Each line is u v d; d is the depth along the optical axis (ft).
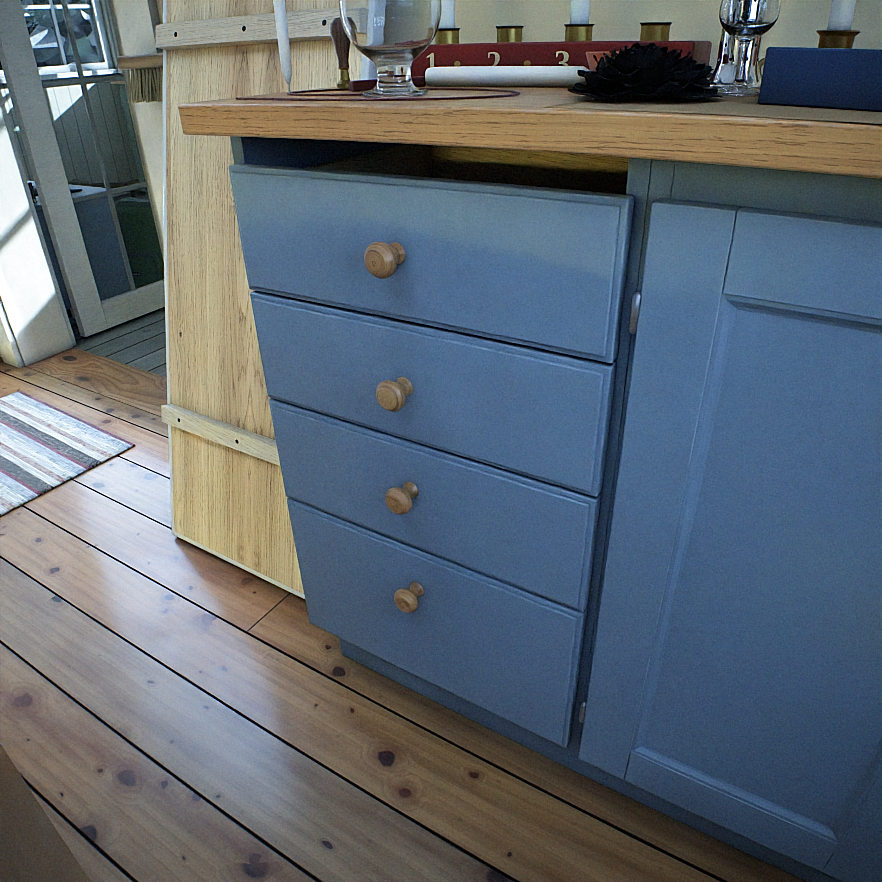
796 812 2.301
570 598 2.378
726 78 2.091
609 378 1.914
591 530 2.201
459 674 2.955
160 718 3.347
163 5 3.546
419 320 2.181
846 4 2.017
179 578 4.252
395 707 3.390
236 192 2.340
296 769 3.099
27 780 3.044
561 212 1.752
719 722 2.301
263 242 2.381
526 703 2.795
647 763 2.567
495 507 2.370
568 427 2.051
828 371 1.598
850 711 1.995
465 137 1.694
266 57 3.265
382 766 3.106
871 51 1.437
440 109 1.695
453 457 2.383
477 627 2.734
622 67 1.659
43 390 6.693
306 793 2.994
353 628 3.249
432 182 1.925
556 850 2.748
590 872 2.665
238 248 3.653
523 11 2.909
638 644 2.306
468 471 2.359
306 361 2.547
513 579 2.490
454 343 2.137
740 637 2.092
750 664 2.118
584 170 2.825
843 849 2.232
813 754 2.145
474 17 3.033
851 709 1.990
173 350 4.137
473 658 2.845
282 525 3.977
